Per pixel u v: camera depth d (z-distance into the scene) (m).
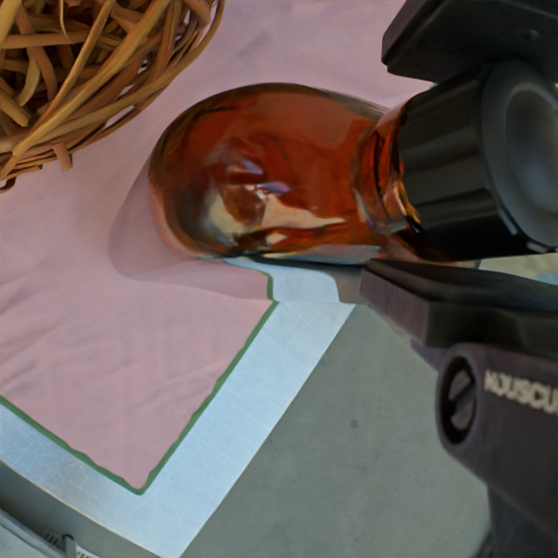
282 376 0.278
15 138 0.110
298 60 0.289
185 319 0.253
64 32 0.090
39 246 0.221
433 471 1.441
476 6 0.051
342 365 1.299
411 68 0.079
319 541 1.252
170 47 0.127
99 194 0.235
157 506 0.242
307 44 0.292
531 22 0.051
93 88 0.109
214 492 0.257
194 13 0.128
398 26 0.070
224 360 0.262
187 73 0.257
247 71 0.272
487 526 1.569
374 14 0.318
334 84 0.300
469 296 0.052
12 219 0.216
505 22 0.053
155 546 0.240
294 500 1.222
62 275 0.226
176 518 0.246
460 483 1.498
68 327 0.227
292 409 1.229
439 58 0.072
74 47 0.132
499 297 0.052
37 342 0.219
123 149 0.241
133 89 0.158
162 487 0.244
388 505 1.360
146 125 0.247
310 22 0.294
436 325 0.051
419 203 0.069
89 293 0.232
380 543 1.346
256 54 0.276
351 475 1.303
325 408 1.272
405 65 0.078
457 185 0.061
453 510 1.484
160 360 0.247
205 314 0.258
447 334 0.051
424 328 0.051
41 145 0.131
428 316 0.050
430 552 1.439
